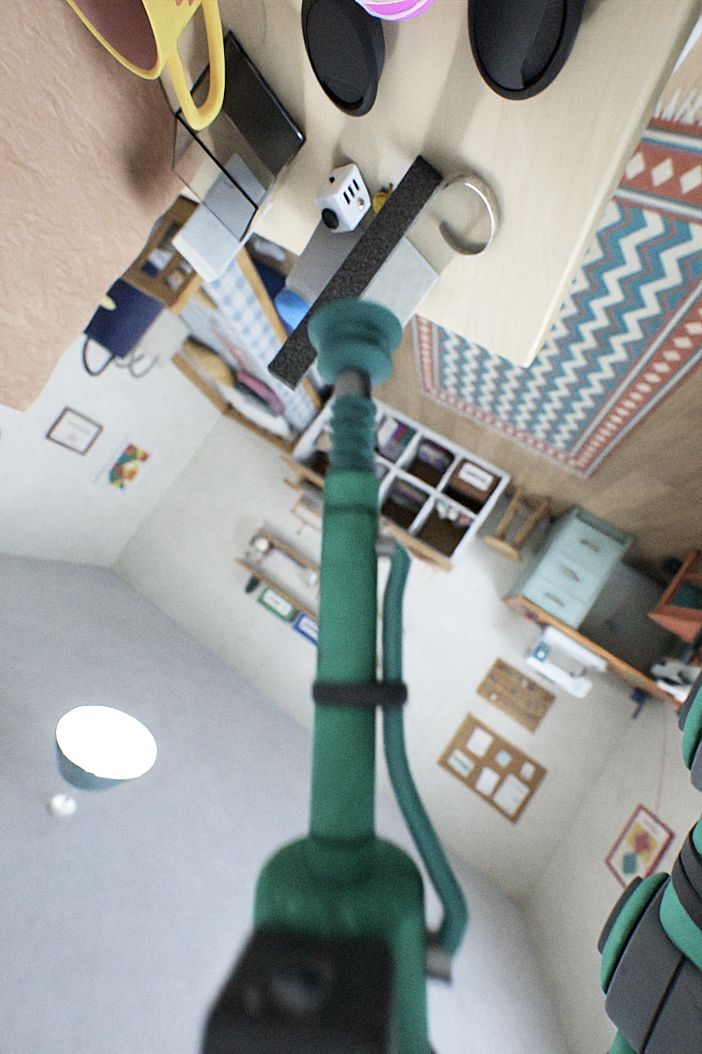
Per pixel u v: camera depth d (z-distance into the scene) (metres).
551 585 2.677
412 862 0.114
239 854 1.766
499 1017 1.927
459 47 0.257
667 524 2.298
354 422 0.134
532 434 2.303
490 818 2.981
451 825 3.010
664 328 1.307
